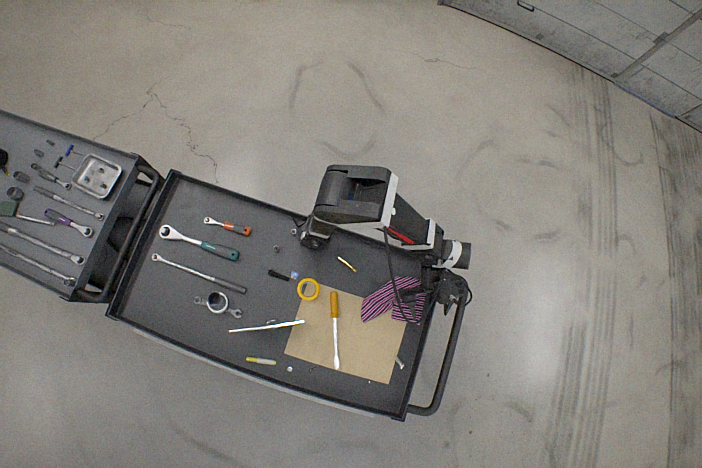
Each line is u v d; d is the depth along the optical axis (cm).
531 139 213.8
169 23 207.2
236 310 77.9
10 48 186.7
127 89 187.2
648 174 223.7
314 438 144.7
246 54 205.0
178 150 179.2
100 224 81.8
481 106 215.8
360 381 77.4
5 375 130.6
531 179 203.5
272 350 77.1
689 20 175.1
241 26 212.5
